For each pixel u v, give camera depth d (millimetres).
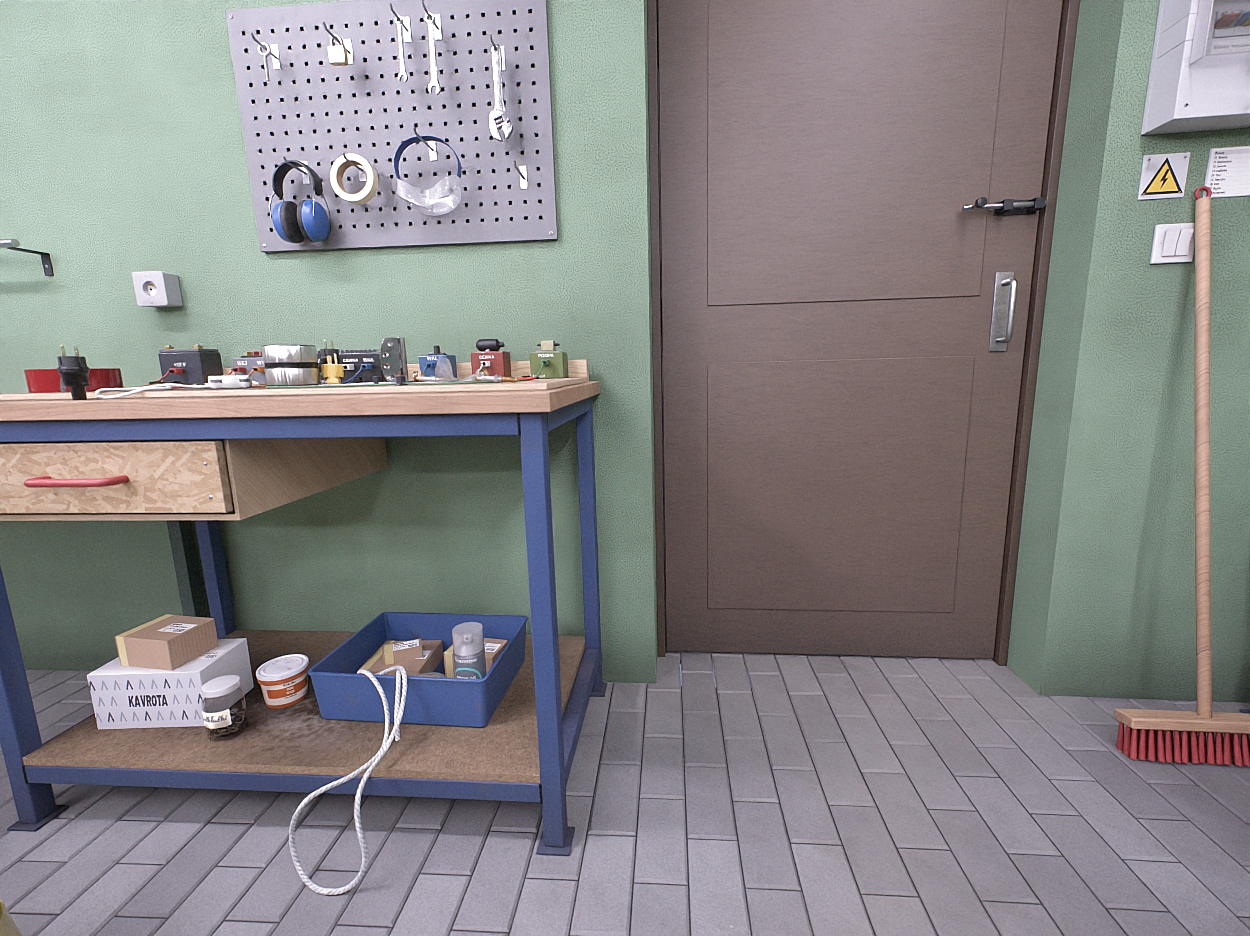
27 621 1788
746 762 1306
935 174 1479
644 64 1343
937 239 1507
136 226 1525
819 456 1639
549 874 1035
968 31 1415
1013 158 1461
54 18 1446
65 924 973
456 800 1217
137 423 998
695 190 1541
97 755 1155
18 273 1579
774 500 1674
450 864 1060
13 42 1466
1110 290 1344
